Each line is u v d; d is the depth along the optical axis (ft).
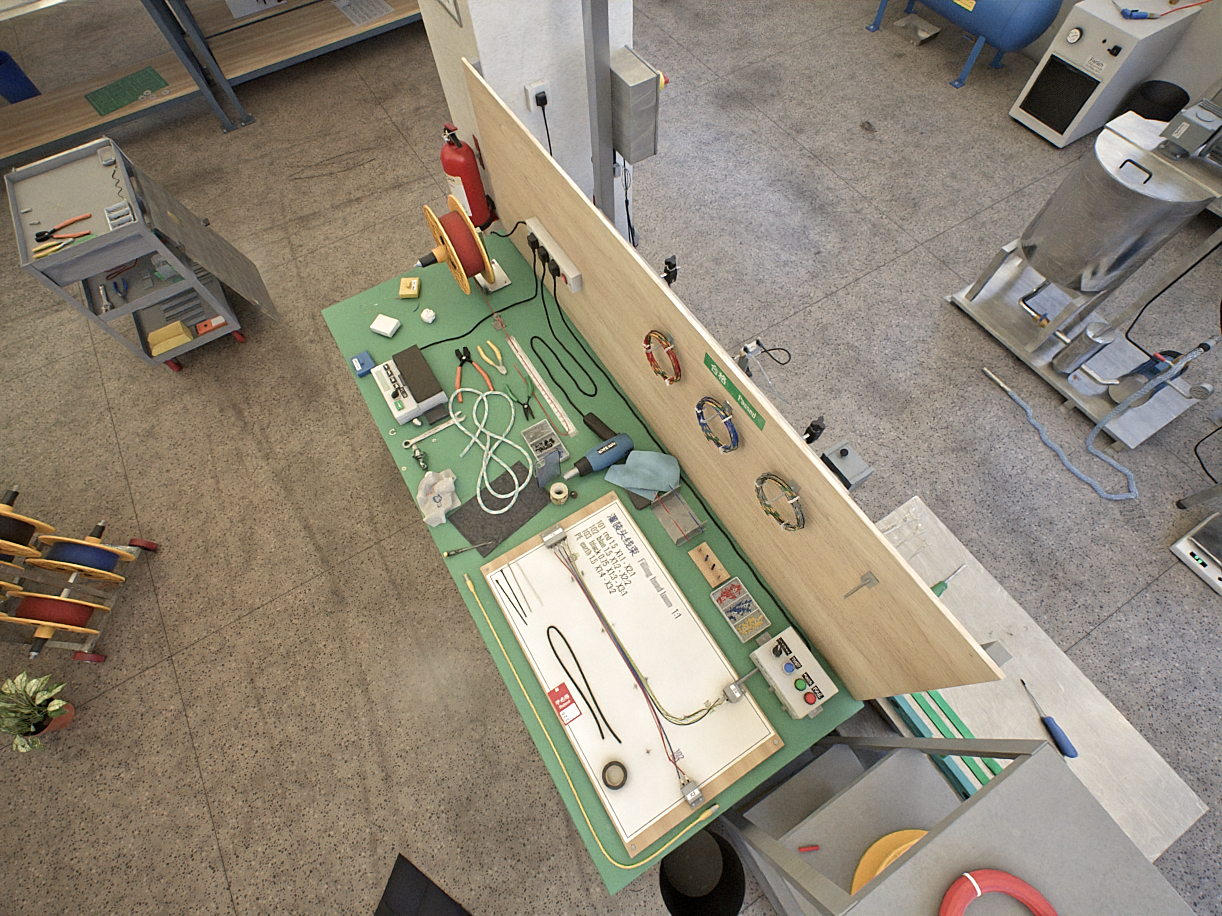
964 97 12.073
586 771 4.436
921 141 11.508
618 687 4.694
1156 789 4.447
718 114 12.096
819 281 9.991
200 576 8.010
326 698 7.249
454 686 7.261
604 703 4.645
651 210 10.900
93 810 6.785
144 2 10.264
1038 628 4.999
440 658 7.417
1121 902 2.417
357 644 7.530
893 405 8.849
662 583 5.060
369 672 7.370
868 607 3.647
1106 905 2.414
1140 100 10.519
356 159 11.842
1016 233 10.333
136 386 9.486
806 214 10.717
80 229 7.557
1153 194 6.646
